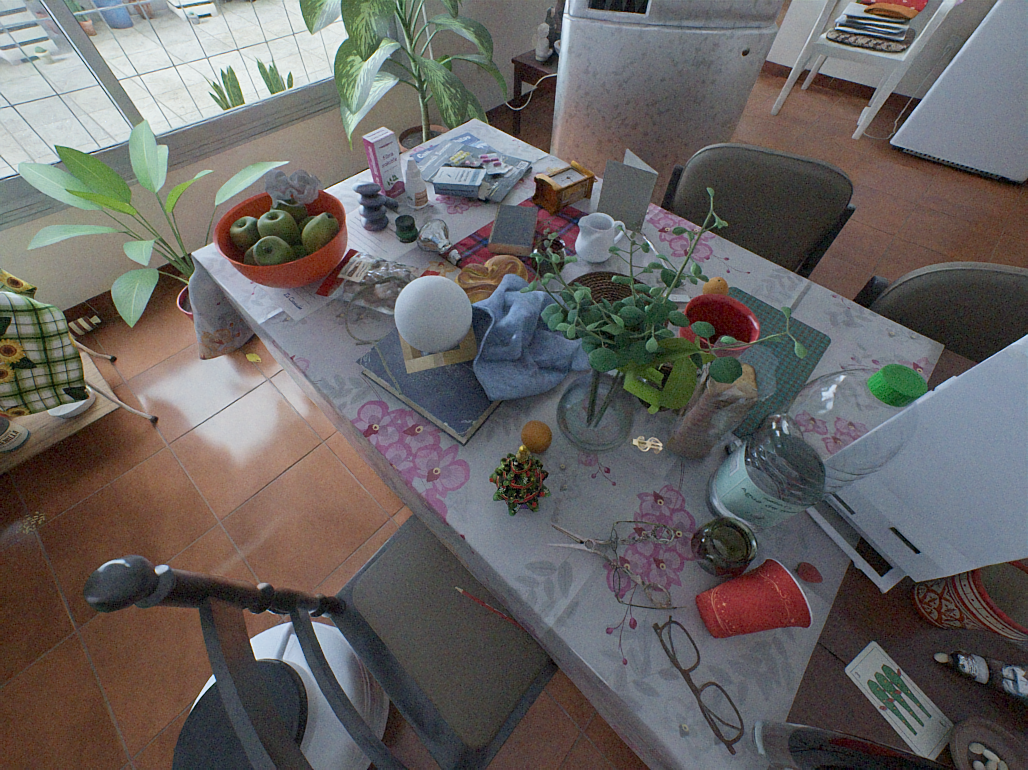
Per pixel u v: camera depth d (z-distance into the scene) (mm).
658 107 1679
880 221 2299
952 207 2371
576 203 1092
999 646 550
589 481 668
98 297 1815
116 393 1623
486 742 715
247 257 825
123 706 1093
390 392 756
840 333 849
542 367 785
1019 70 2218
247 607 557
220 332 1089
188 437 1521
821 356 813
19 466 1455
